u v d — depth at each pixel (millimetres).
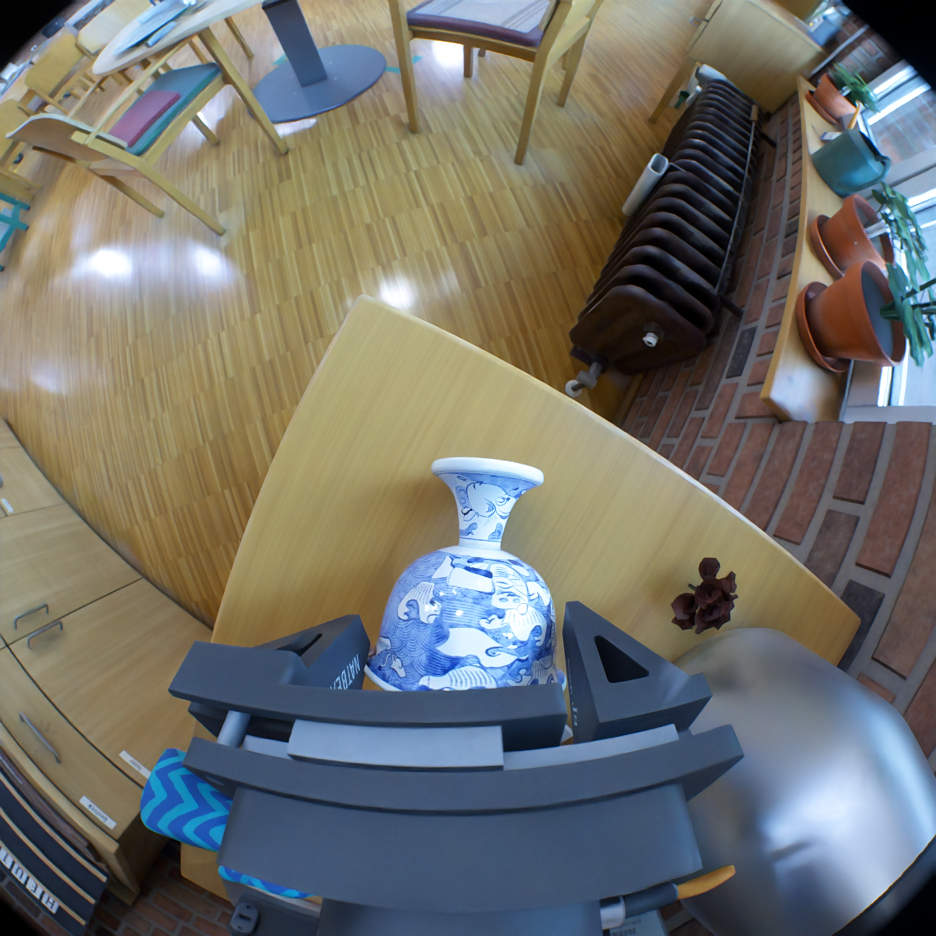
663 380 814
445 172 919
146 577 1075
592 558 166
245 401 1005
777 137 476
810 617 171
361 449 161
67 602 656
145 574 1074
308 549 166
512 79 855
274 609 170
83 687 503
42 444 1021
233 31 571
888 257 227
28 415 1006
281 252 952
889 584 162
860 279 212
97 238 916
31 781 214
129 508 1046
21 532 670
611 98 855
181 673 67
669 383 769
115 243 925
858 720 65
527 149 834
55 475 1036
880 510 194
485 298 970
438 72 852
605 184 915
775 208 489
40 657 456
